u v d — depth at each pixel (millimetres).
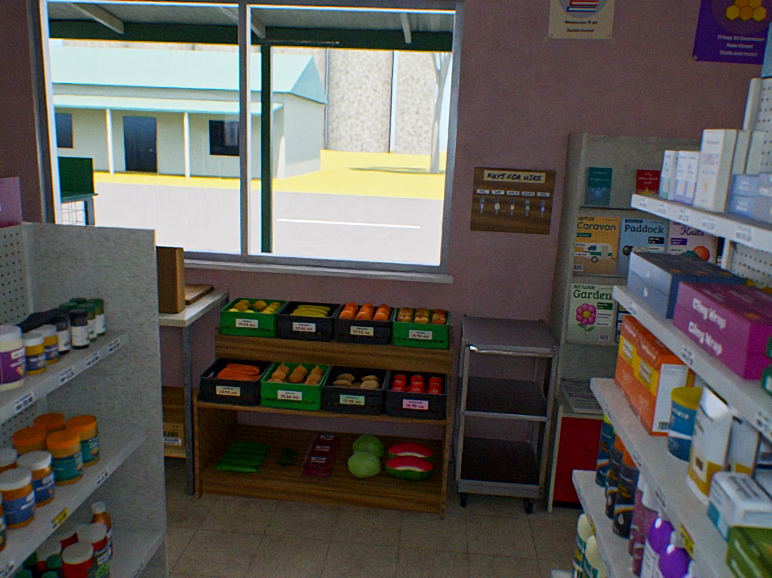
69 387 1918
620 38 3055
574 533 2967
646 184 3083
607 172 3093
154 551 1938
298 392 2948
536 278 3340
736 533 989
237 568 2626
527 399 3158
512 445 3437
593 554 1695
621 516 1561
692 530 1106
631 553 1496
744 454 1160
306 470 3121
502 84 3144
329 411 2966
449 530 2948
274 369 3188
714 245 3092
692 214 1296
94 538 1693
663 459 1356
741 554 970
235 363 3210
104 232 1803
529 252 3313
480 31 3099
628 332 1687
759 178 1114
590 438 3035
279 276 3450
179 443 3158
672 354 1426
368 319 3186
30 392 1416
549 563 2745
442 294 3399
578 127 3159
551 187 3195
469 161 3237
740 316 1088
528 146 3198
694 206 1373
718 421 1163
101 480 1673
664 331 1356
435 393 2928
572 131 3165
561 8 3046
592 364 3404
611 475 1635
